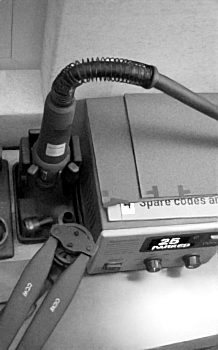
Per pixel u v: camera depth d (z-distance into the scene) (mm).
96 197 719
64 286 573
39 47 788
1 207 809
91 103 765
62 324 764
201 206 728
